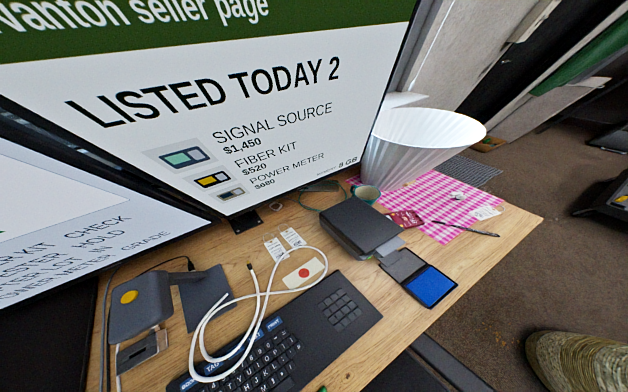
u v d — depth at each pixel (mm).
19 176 120
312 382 267
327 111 215
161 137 145
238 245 445
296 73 156
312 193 563
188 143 161
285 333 299
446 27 406
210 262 416
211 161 190
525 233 419
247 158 213
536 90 1278
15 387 229
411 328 305
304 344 290
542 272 936
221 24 108
